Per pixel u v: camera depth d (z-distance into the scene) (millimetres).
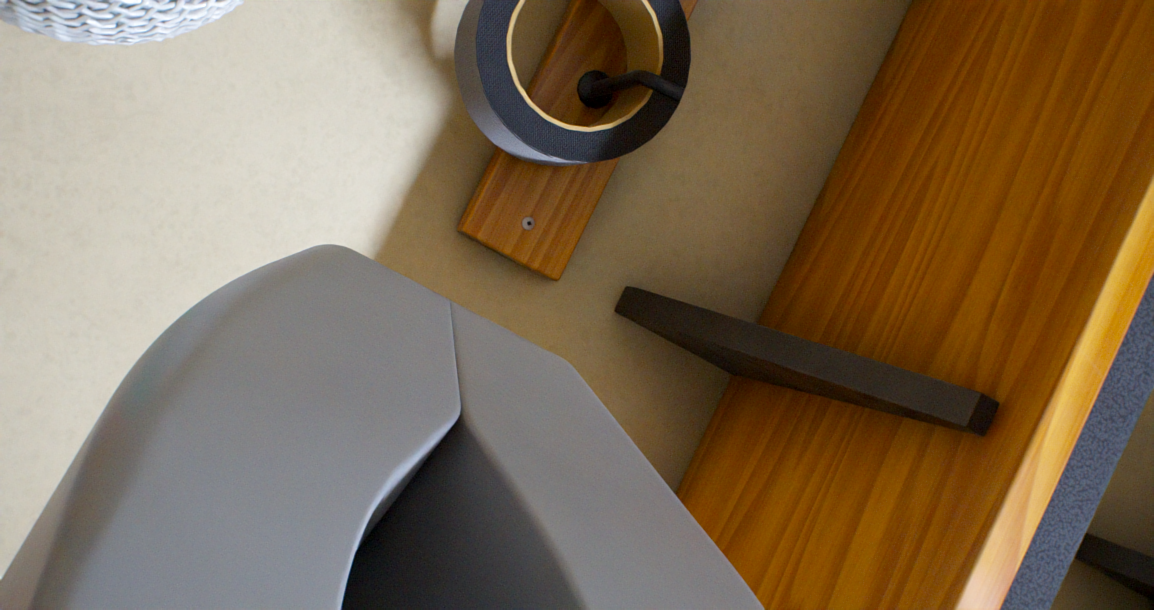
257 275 129
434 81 806
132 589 87
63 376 756
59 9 194
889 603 634
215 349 111
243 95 775
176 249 769
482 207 799
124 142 758
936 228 743
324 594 95
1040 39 740
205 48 768
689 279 858
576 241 817
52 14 194
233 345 113
